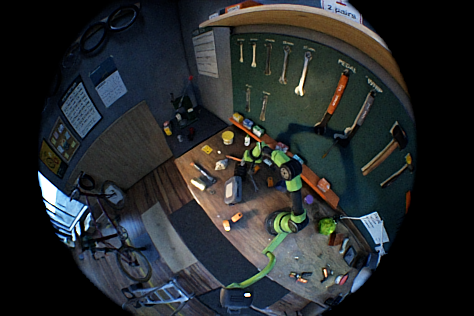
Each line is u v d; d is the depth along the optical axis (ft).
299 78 1.231
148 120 4.251
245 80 2.163
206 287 2.137
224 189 2.262
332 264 0.707
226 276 2.596
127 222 3.866
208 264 3.018
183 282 2.203
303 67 1.054
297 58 1.024
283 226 1.278
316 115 1.353
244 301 0.250
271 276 1.069
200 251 3.432
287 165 1.036
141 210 4.496
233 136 3.052
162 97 4.101
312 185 1.765
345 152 1.115
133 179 5.292
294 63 1.122
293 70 1.219
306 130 1.676
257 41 1.267
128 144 4.056
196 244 3.646
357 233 0.825
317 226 1.566
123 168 4.399
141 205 4.683
